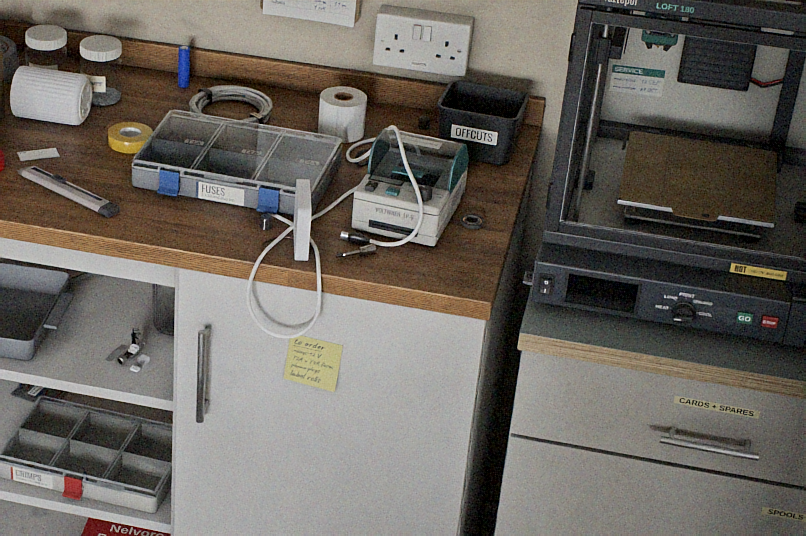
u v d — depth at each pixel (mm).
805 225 2414
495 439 3171
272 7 2810
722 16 2128
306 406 2552
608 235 2313
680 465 2387
